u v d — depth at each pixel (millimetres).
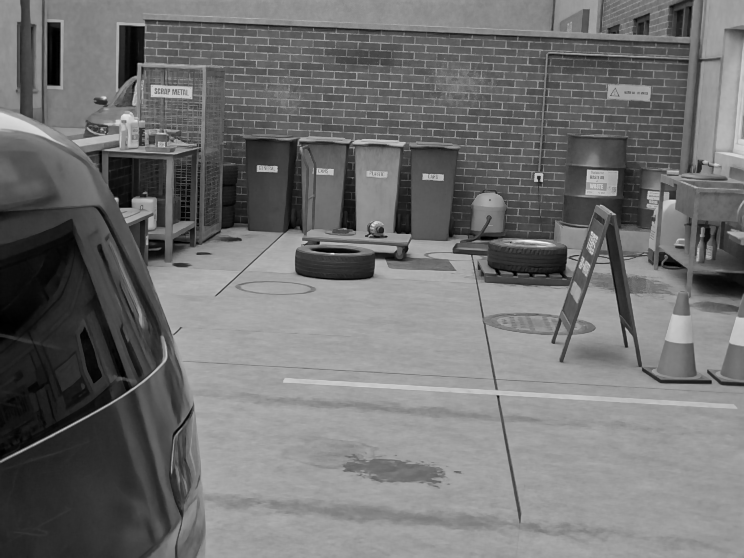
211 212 11158
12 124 1441
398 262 10209
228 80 12252
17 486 1271
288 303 8087
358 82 12182
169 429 1601
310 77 12202
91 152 9309
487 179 12255
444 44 12078
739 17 10392
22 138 1435
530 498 4422
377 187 11732
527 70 12070
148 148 9557
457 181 12276
